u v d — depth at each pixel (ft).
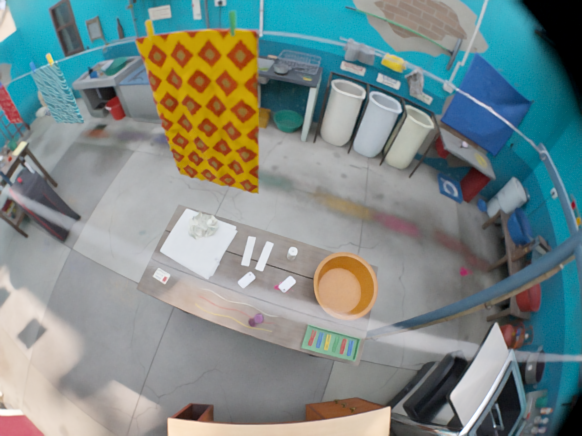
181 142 2.859
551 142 3.046
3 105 2.738
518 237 4.892
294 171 7.683
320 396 4.966
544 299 3.523
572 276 2.200
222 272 3.746
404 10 3.528
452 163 7.384
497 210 6.536
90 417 4.405
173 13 5.709
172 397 4.917
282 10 5.083
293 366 5.303
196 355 5.392
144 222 6.883
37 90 9.361
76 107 2.638
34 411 4.052
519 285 1.230
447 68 4.318
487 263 6.322
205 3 5.126
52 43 6.514
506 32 1.710
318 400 4.925
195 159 3.107
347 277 3.701
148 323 5.676
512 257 4.959
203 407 3.945
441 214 7.145
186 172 3.423
